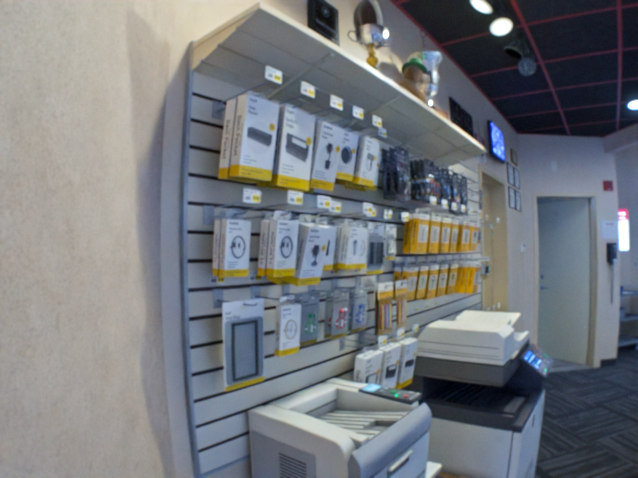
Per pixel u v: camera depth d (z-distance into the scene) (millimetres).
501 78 2971
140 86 776
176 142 1016
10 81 337
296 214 1370
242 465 1142
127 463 640
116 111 656
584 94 3095
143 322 821
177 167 1019
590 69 2600
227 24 924
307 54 1074
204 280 1057
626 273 5217
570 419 2959
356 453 895
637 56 2258
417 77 1620
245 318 1020
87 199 557
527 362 1653
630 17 1820
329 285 1479
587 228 4464
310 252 1095
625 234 5169
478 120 3124
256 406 1197
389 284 1564
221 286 1117
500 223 3741
